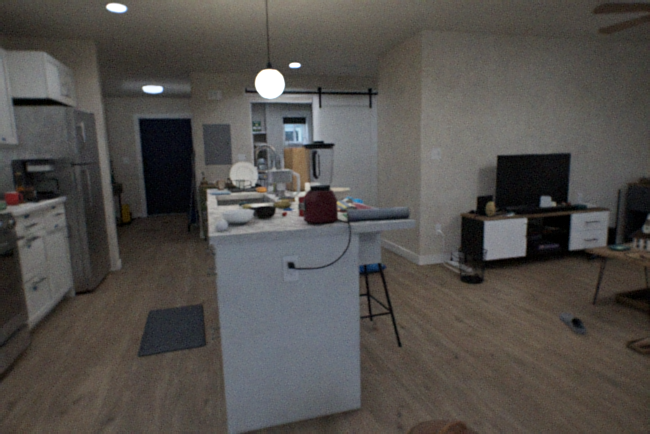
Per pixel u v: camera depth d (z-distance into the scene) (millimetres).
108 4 3199
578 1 3412
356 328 1918
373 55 5139
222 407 2020
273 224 1892
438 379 2218
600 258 4522
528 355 2450
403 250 4781
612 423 1831
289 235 1752
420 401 2027
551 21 3936
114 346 2705
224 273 1709
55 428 1894
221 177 6180
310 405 1907
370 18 3710
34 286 2911
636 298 3297
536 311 3104
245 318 1762
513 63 4429
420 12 3584
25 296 2628
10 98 3355
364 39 4398
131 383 2256
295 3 3293
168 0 3161
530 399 2021
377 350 2559
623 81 4882
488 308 3187
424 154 4283
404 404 2007
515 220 4151
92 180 3969
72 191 3603
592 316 2987
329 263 1835
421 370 2313
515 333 2745
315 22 3784
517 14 3704
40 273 3007
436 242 4472
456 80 4267
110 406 2051
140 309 3353
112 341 2780
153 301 3531
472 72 4306
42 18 3491
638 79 4942
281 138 8885
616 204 5122
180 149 8551
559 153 4489
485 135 4456
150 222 7830
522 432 1788
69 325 3066
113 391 2183
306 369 1876
